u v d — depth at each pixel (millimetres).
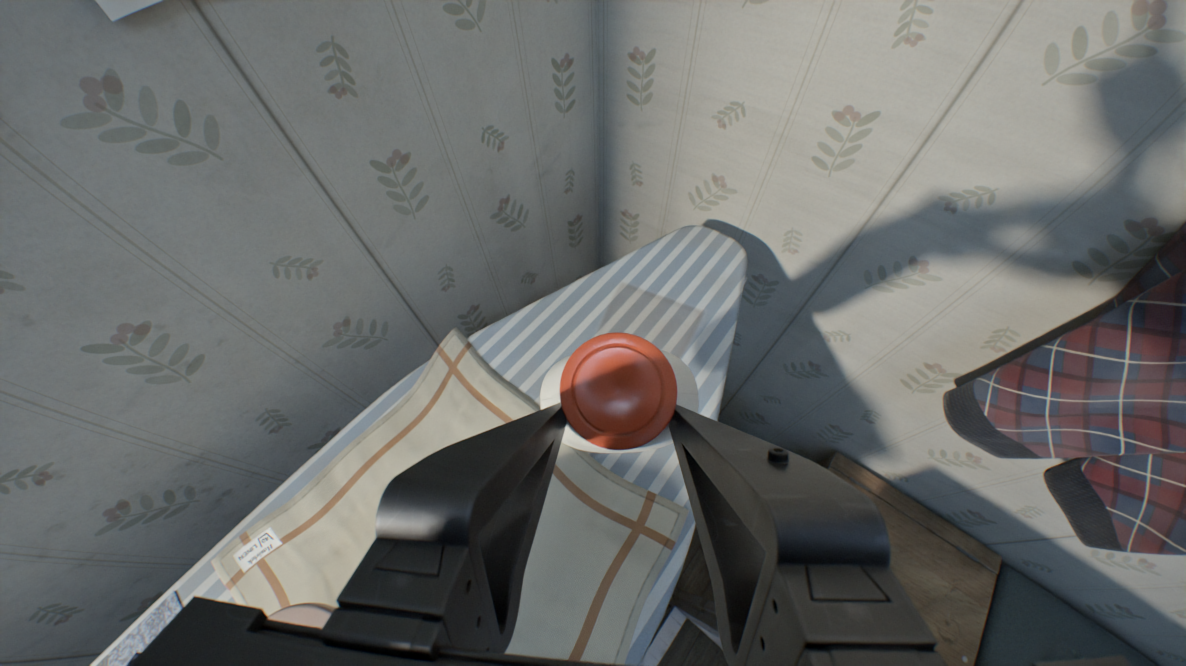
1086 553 500
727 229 565
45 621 304
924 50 293
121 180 222
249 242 302
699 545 1041
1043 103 264
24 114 174
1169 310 237
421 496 70
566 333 438
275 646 53
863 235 437
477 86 391
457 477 76
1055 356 318
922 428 570
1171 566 411
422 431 383
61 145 192
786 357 671
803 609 54
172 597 309
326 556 324
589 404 111
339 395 467
